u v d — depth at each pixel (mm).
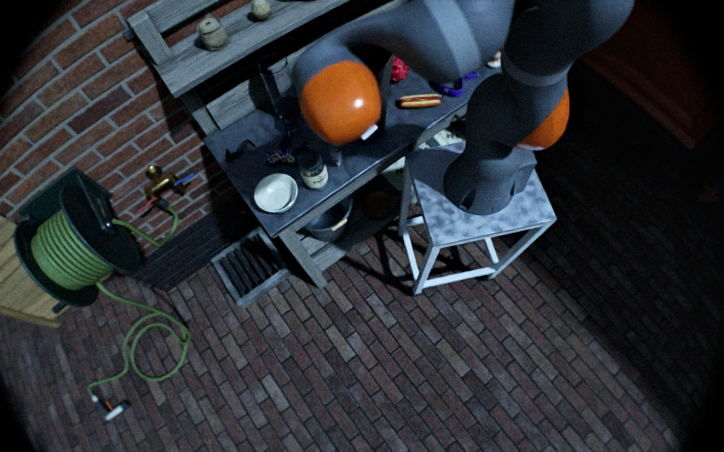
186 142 1266
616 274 1791
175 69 911
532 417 1574
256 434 1633
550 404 1588
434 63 464
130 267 1056
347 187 1196
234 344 1803
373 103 494
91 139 1006
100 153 1062
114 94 952
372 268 1904
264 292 1862
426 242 1938
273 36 938
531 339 1709
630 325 1688
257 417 1662
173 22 887
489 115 791
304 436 1619
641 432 1491
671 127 2051
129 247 1143
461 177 1057
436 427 1594
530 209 1114
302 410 1663
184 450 1620
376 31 477
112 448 1633
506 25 444
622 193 1965
